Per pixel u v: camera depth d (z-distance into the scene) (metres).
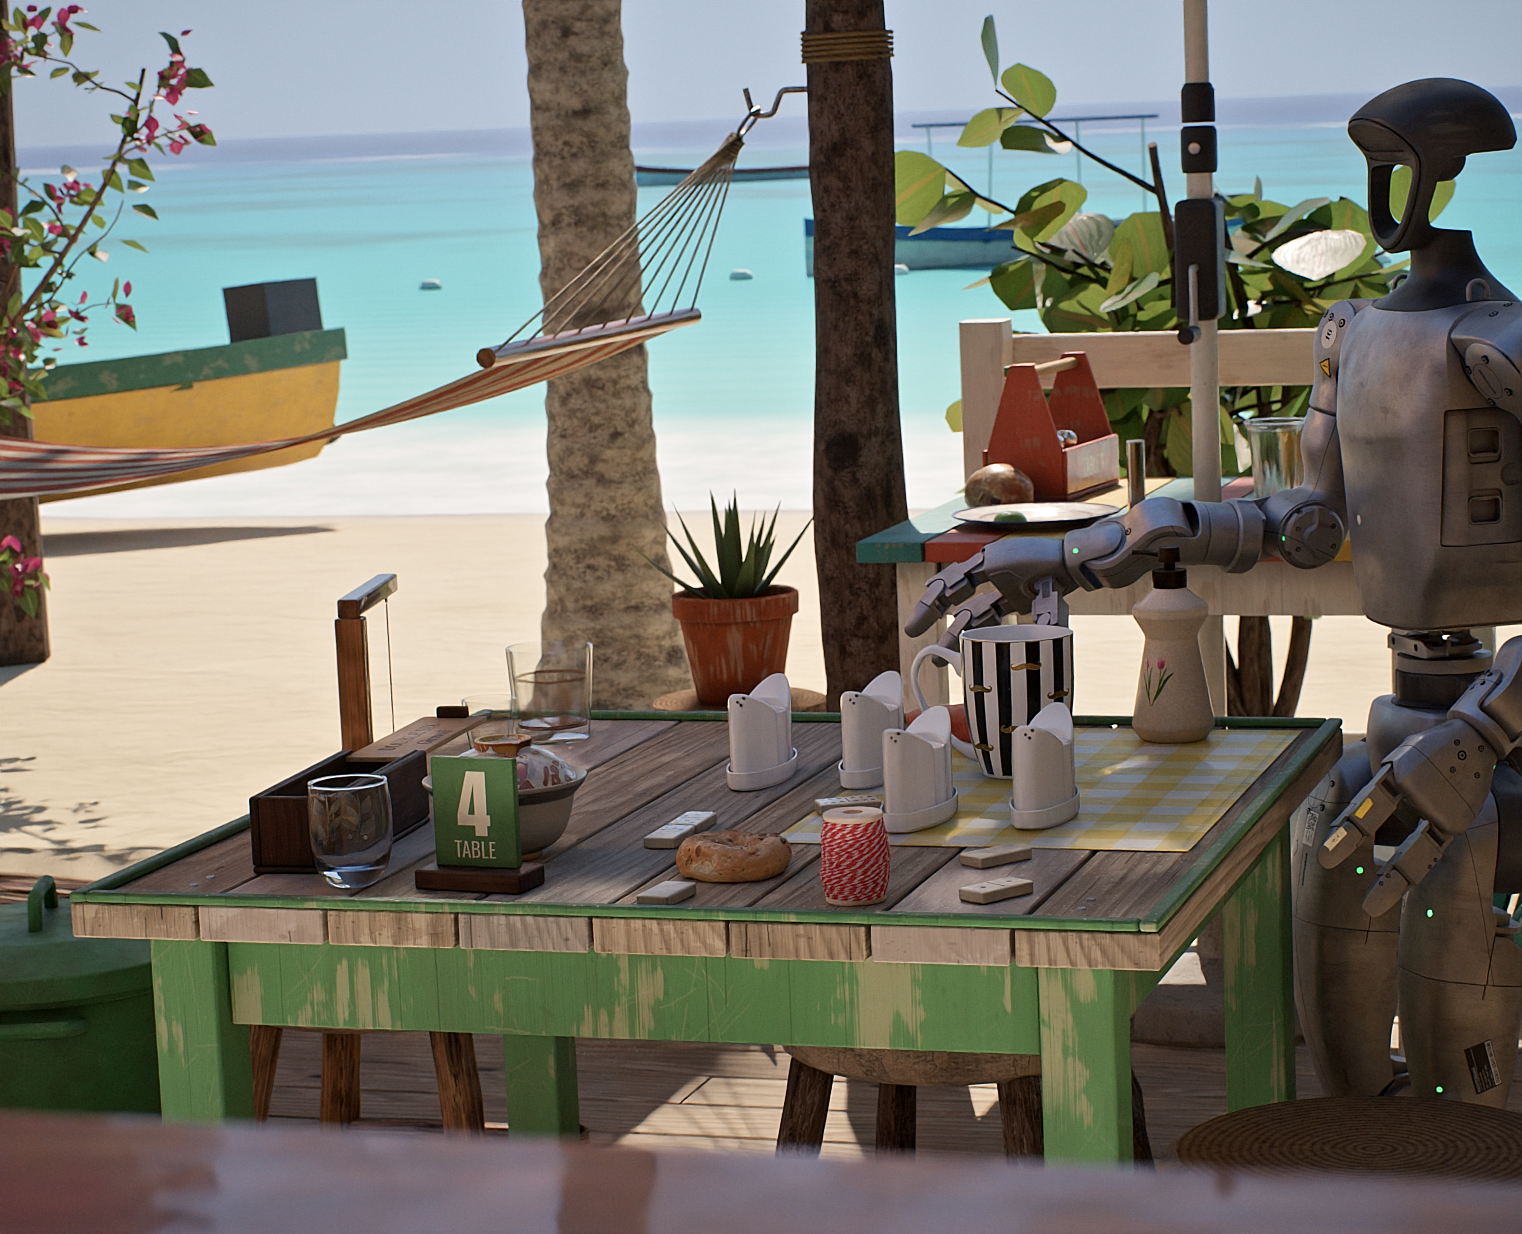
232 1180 0.549
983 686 3.093
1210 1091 4.827
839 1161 0.546
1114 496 5.309
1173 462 6.958
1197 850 2.796
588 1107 4.874
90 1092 3.957
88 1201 0.541
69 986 3.910
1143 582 4.826
